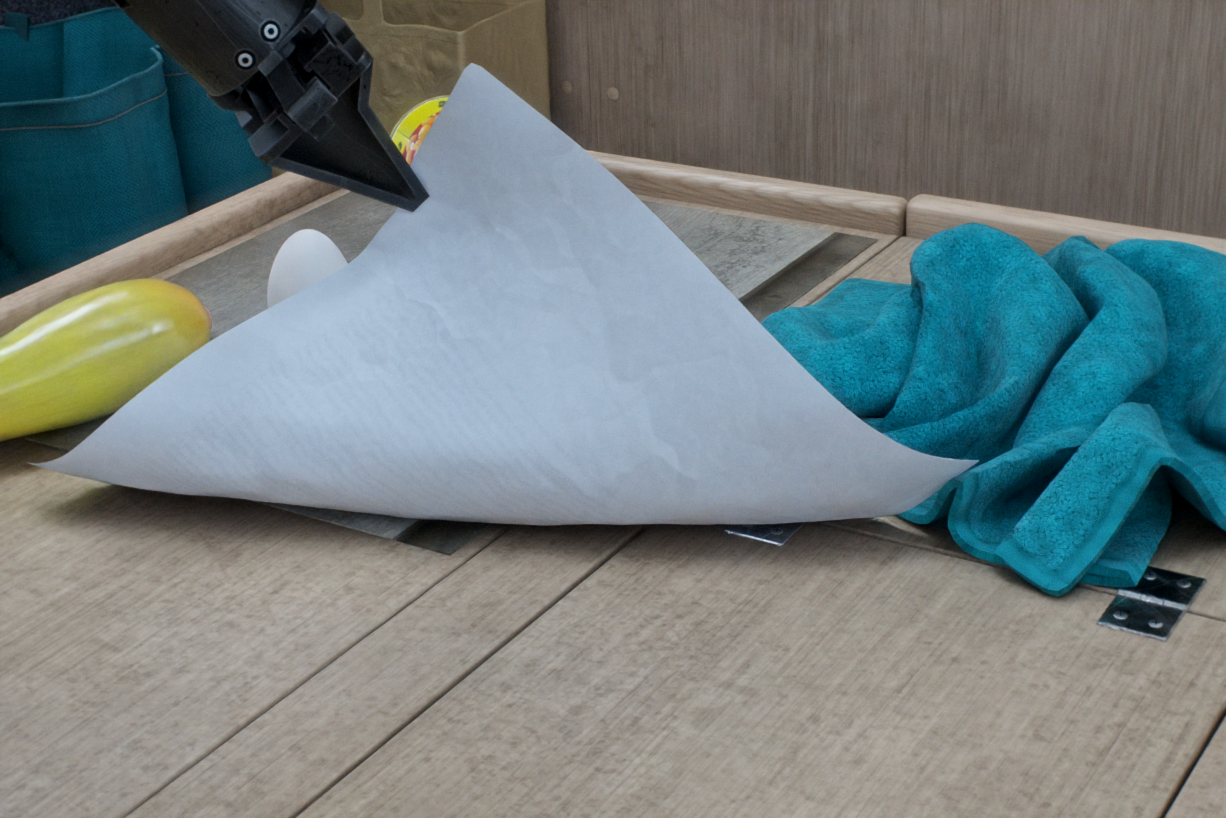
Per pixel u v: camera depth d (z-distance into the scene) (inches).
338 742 29.81
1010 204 67.86
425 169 35.14
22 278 56.13
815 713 30.11
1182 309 39.13
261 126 33.77
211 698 30.99
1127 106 64.60
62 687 31.42
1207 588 33.04
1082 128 65.62
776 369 32.59
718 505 33.93
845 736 29.54
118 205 53.73
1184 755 28.85
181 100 55.59
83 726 30.42
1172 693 30.29
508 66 72.38
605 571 34.16
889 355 37.11
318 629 32.74
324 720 30.34
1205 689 30.36
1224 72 62.63
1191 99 63.46
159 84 53.94
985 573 33.70
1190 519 35.17
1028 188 67.32
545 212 34.18
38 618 33.37
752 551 34.62
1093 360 36.40
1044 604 32.74
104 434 35.17
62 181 53.68
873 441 32.73
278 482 35.05
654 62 72.99
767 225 49.19
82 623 33.17
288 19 32.68
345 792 28.68
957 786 28.35
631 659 31.62
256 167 57.51
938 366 36.88
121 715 30.65
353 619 32.99
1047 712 29.94
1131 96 64.41
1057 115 65.90
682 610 32.92
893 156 69.45
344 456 34.60
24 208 54.58
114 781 29.10
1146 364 36.64
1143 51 63.70
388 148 34.40
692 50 72.01
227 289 46.44
